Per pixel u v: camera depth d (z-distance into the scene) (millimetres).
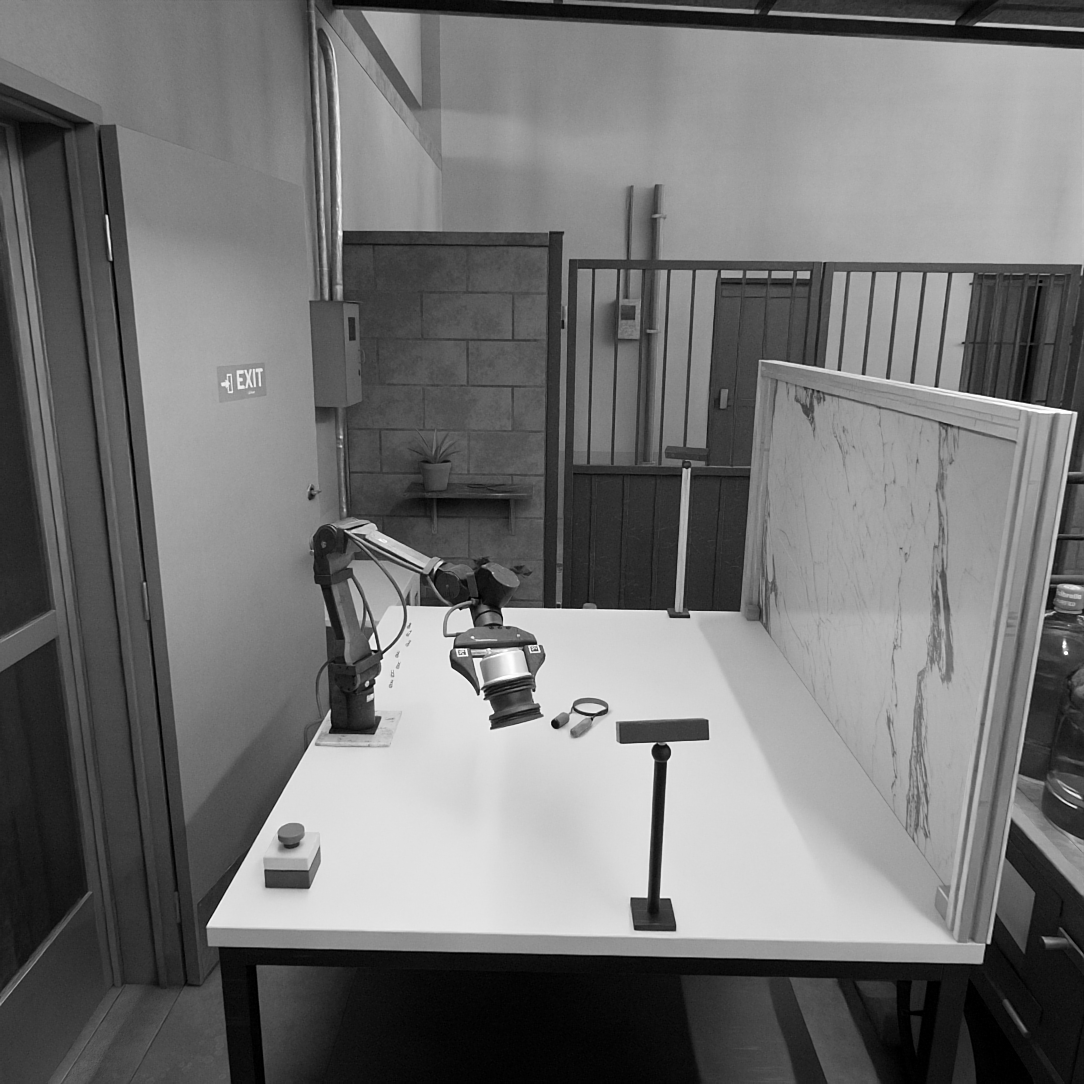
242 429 2267
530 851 1397
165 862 2149
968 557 1266
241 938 1220
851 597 1749
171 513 1985
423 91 6803
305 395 2609
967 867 1174
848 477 1777
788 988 1943
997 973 1513
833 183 6898
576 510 4065
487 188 6968
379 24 5177
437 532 4012
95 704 2048
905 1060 1946
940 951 1204
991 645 1120
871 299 3797
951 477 1323
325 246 3326
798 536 2124
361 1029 1817
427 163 6177
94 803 2099
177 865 2149
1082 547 3957
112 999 2190
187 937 2198
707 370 7278
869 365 7237
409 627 2395
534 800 1546
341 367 3314
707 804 1540
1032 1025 1402
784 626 2236
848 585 1767
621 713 1894
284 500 2518
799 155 6853
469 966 1236
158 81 2015
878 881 1332
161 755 2085
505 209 7004
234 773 2331
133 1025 2111
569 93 6783
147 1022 2120
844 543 1795
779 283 7127
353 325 3525
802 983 2271
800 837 1444
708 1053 1768
